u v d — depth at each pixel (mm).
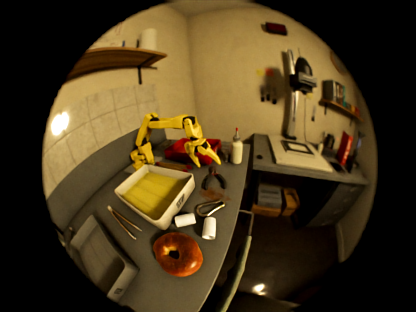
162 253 150
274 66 608
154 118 327
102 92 265
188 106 1013
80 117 200
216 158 344
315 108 635
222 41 602
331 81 301
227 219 236
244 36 497
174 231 215
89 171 286
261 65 654
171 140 719
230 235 201
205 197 302
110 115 359
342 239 317
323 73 362
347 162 426
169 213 223
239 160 418
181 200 266
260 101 869
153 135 662
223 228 217
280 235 828
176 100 827
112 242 140
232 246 845
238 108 991
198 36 605
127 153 497
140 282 93
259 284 453
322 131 704
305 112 717
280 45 424
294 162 528
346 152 378
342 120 484
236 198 288
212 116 1136
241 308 167
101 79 224
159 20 227
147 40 246
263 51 549
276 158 582
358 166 347
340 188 410
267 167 571
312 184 832
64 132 133
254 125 1024
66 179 159
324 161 493
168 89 704
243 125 1069
